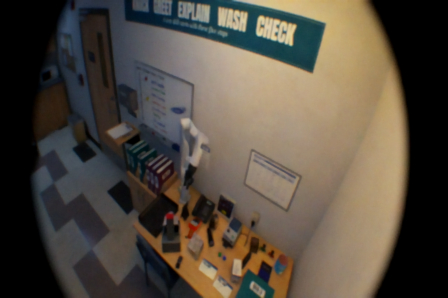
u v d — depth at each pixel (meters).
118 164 3.122
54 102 3.401
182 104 1.707
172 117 1.852
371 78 0.860
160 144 2.168
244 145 1.491
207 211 1.811
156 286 1.945
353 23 0.823
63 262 1.850
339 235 0.894
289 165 1.328
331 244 0.960
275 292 1.386
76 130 3.317
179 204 1.883
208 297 1.304
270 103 1.247
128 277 1.950
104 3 1.869
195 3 1.283
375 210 0.615
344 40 0.878
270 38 1.095
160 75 1.737
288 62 1.087
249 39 1.169
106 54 2.168
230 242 1.575
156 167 1.949
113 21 1.883
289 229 1.532
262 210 1.629
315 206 1.319
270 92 1.220
